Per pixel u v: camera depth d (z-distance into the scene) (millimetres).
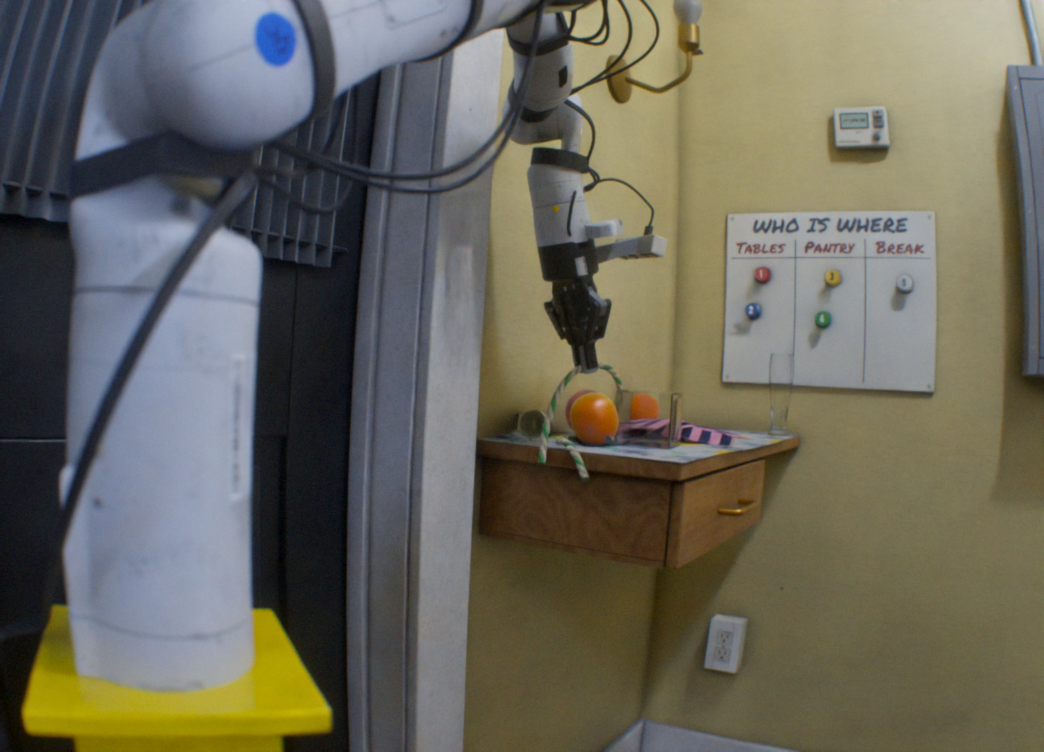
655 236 957
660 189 1501
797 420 1418
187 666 270
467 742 998
